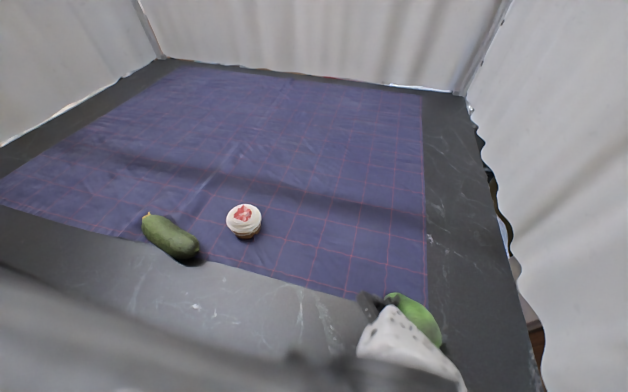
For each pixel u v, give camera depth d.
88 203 0.540
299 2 0.813
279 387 0.073
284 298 0.407
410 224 0.504
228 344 0.364
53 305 0.062
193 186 0.574
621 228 0.280
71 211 0.526
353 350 0.359
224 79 0.947
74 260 0.452
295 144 0.679
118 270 0.439
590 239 0.315
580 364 0.294
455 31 0.759
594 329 0.302
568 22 0.443
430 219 0.513
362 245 0.472
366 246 0.470
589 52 0.395
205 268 0.442
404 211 0.526
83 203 0.540
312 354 0.355
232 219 0.453
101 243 0.475
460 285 0.422
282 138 0.697
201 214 0.521
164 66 1.030
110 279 0.429
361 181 0.585
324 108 0.806
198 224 0.504
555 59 0.448
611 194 0.310
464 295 0.411
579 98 0.394
